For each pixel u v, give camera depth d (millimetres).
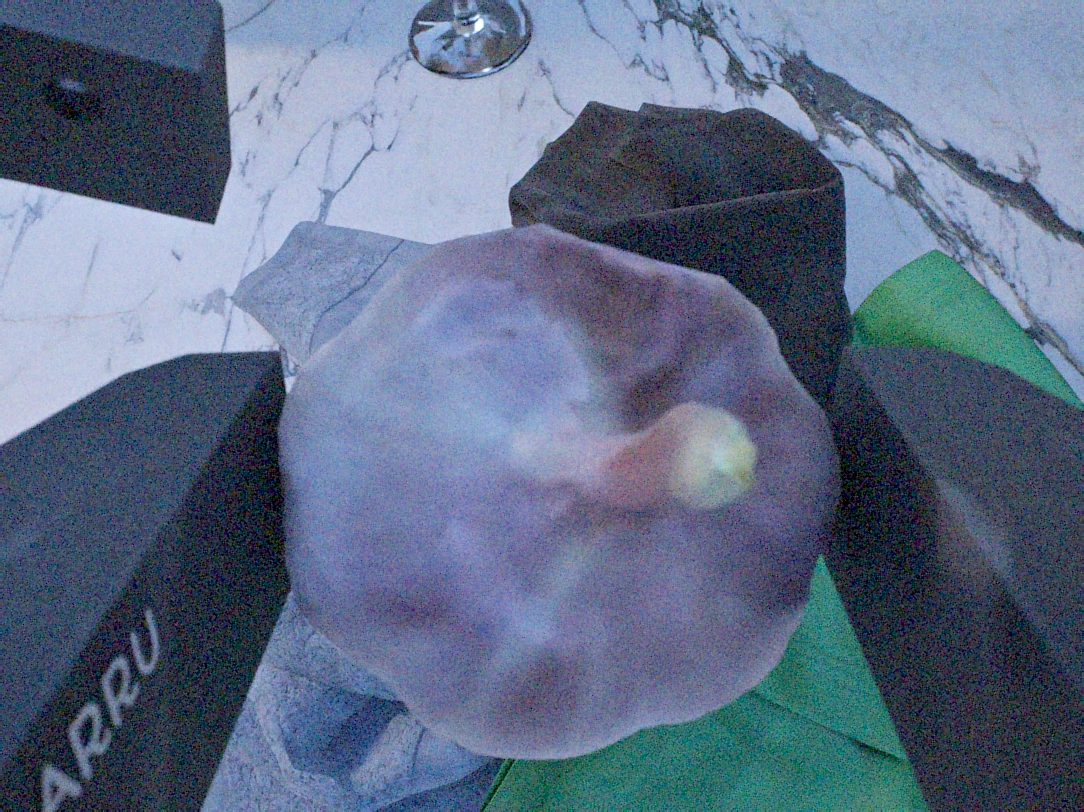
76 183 104
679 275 84
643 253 314
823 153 374
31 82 91
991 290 339
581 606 73
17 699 52
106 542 65
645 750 274
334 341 86
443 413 75
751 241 332
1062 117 372
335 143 401
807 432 83
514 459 71
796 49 401
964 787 66
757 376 81
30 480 73
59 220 395
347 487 78
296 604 255
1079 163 361
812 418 85
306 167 396
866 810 257
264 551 90
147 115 94
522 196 345
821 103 386
